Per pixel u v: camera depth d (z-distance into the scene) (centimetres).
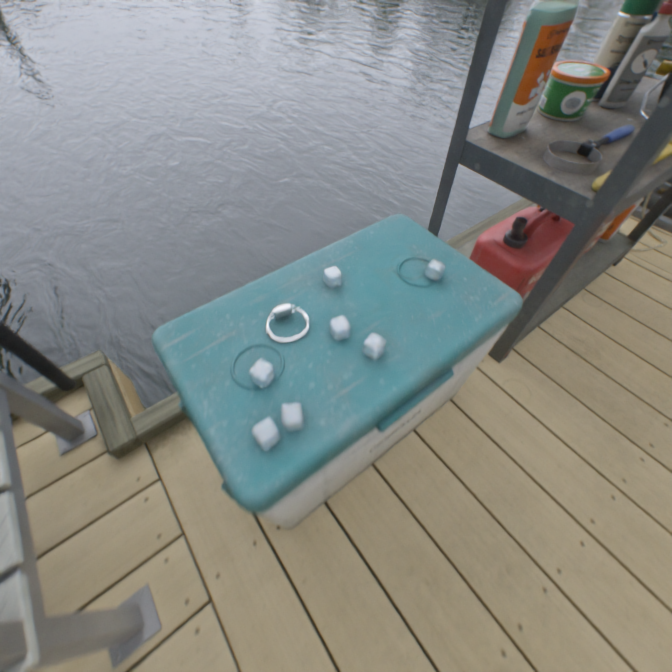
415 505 73.8
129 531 70.2
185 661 58.8
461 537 70.3
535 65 62.5
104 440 77.4
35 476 76.5
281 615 62.4
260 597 63.9
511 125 70.4
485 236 87.8
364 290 61.3
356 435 46.5
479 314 58.3
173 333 55.0
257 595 64.1
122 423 79.5
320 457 43.9
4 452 52.2
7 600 40.9
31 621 40.6
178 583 65.1
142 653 59.4
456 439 82.9
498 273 86.7
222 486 51.9
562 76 73.0
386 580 65.7
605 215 58.1
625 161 52.6
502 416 86.6
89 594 64.1
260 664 58.6
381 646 60.1
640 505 74.6
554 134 74.3
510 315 59.4
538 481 77.2
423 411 72.1
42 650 40.1
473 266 65.7
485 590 65.1
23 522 49.1
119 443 76.7
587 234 61.7
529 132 74.8
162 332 55.1
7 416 59.3
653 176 63.7
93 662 58.7
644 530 71.7
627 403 89.3
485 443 82.3
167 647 59.8
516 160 67.1
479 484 76.6
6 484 49.0
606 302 111.6
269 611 62.7
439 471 78.2
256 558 67.6
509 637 62.2
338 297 60.2
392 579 65.8
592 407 88.4
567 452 81.2
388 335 55.3
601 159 67.6
